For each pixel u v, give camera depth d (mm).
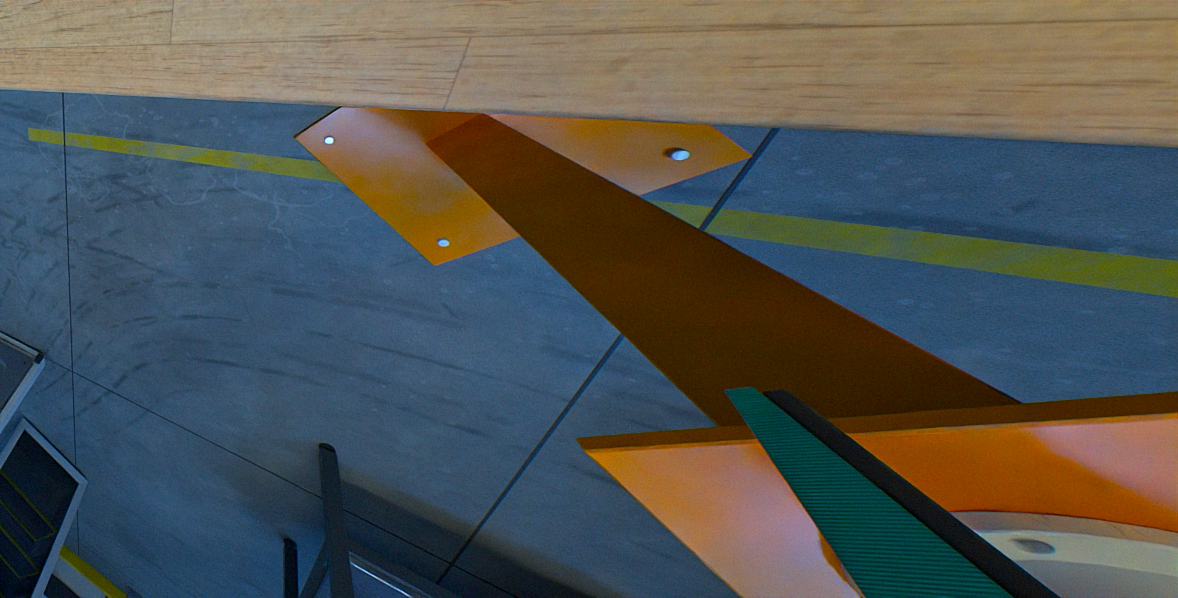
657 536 814
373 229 902
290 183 966
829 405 236
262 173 995
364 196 878
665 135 619
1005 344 532
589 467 836
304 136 902
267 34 178
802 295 277
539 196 496
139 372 1520
